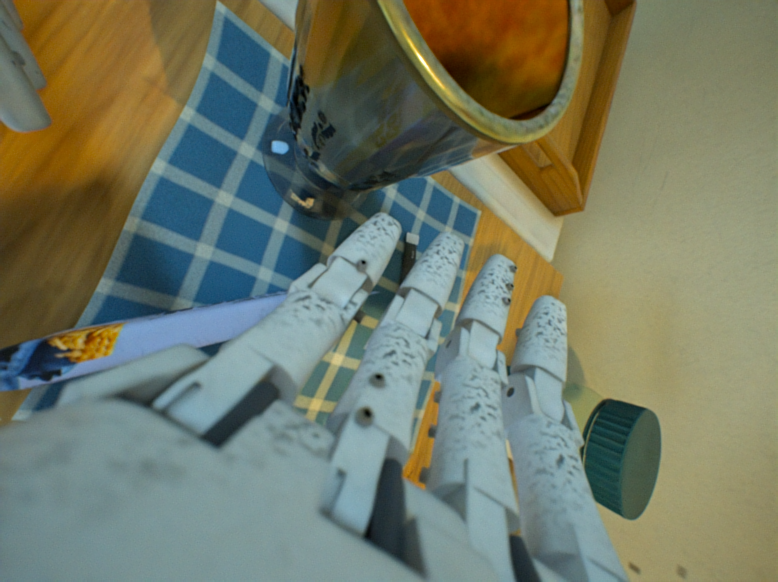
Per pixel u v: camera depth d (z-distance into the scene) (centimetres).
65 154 12.9
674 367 26.4
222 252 16.2
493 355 7.2
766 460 20.6
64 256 13.0
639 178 35.5
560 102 8.5
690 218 29.8
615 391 29.2
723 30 34.3
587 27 38.9
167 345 10.7
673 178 32.5
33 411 12.5
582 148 37.7
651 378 27.4
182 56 15.0
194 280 15.5
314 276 6.0
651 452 19.2
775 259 24.0
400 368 5.2
